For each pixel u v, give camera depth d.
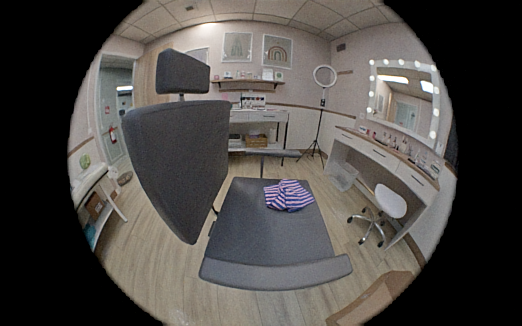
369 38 0.507
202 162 0.306
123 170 1.186
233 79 1.328
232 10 0.672
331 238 0.718
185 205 0.219
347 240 0.660
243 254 0.275
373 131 1.024
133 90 0.920
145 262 0.289
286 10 0.682
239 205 0.467
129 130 0.081
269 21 1.002
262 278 0.126
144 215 0.679
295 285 0.110
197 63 0.225
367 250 0.498
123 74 0.840
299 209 0.455
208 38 1.028
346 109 1.449
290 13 0.738
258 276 0.130
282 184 0.534
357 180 1.215
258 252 0.286
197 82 0.260
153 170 0.125
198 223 0.281
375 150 0.738
